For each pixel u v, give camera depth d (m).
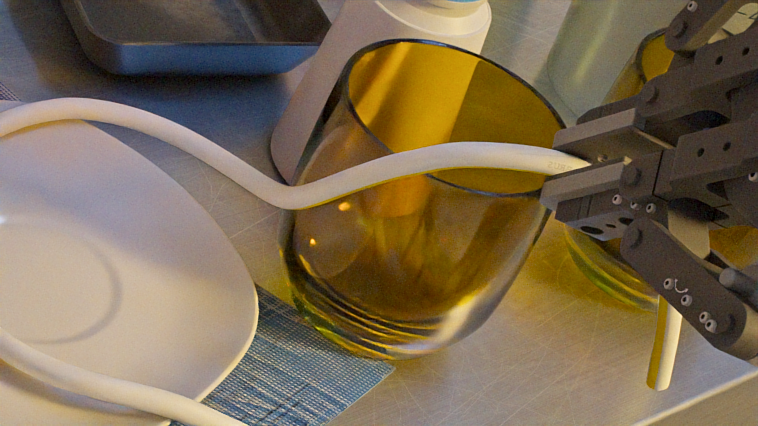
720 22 0.442
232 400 0.529
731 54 0.419
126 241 0.555
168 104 0.629
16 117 0.562
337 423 0.539
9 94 0.601
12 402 0.490
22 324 0.515
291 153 0.613
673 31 0.450
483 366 0.581
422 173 0.486
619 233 0.468
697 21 0.445
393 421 0.548
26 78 0.613
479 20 0.582
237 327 0.533
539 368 0.590
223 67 0.639
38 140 0.570
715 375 0.619
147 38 0.651
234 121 0.635
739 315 0.388
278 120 0.644
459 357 0.580
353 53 0.583
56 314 0.522
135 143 0.607
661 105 0.445
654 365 0.534
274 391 0.538
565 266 0.637
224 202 0.599
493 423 0.562
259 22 0.680
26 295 0.524
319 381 0.548
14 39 0.627
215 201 0.598
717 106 0.433
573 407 0.581
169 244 0.557
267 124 0.640
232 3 0.687
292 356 0.552
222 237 0.558
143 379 0.511
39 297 0.525
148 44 0.609
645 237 0.429
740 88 0.422
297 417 0.533
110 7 0.658
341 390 0.548
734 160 0.403
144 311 0.534
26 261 0.535
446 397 0.564
